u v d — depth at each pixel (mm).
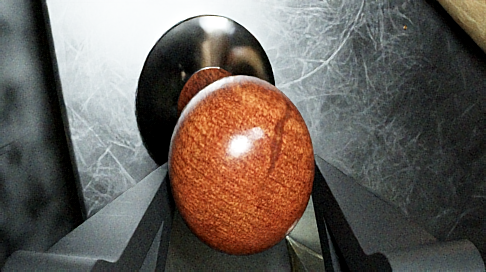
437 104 246
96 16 203
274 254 246
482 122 254
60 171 388
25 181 384
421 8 232
